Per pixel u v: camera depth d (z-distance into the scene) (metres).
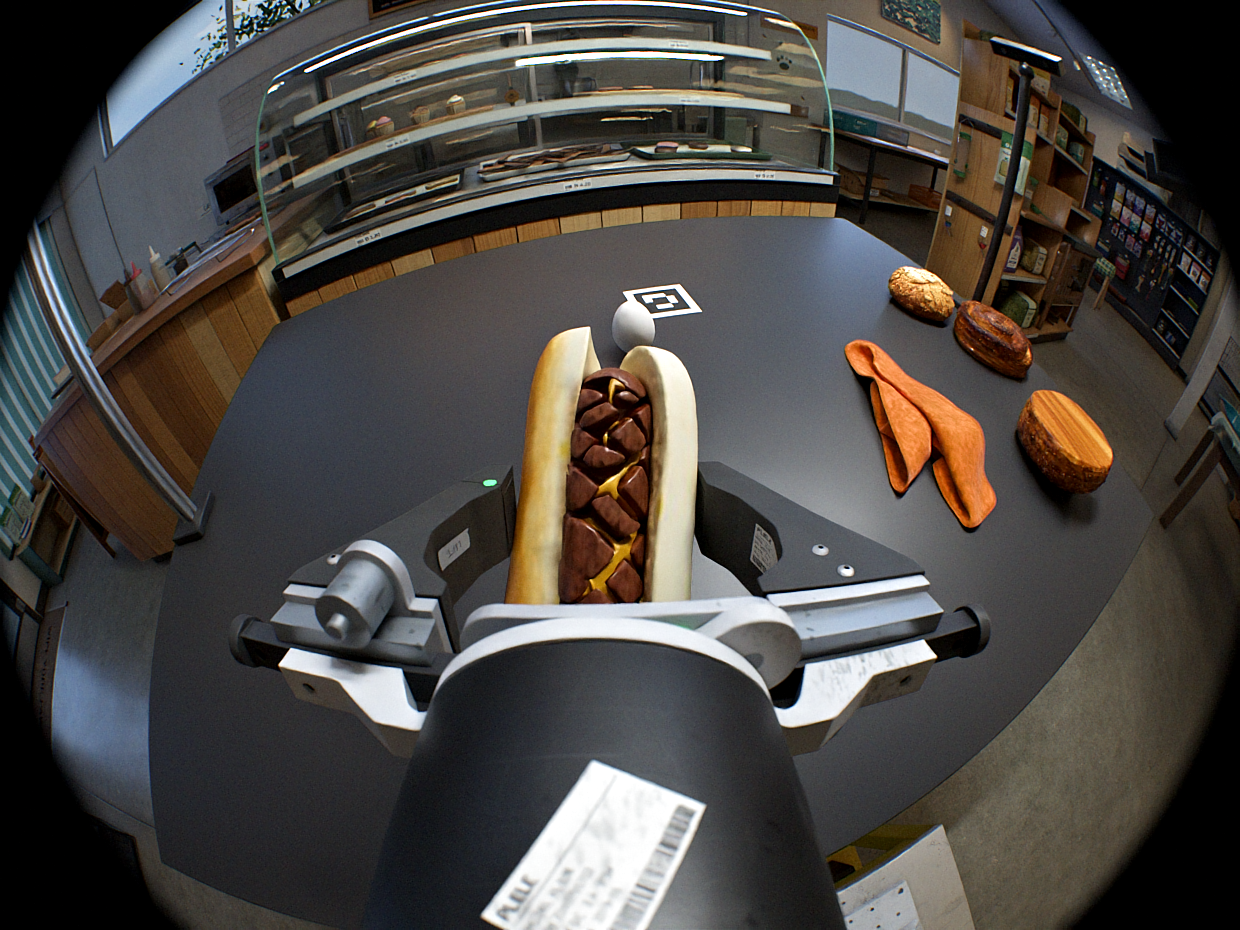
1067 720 0.639
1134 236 2.094
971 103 1.057
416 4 1.406
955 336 0.493
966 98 1.064
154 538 0.980
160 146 1.109
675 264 0.607
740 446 0.369
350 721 0.226
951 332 0.500
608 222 0.881
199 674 0.226
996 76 0.805
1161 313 2.115
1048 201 1.283
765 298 0.536
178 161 1.336
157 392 0.686
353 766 0.205
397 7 1.367
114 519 0.823
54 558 0.945
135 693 0.713
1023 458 0.344
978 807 0.586
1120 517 0.275
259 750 0.197
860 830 0.171
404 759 0.213
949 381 0.426
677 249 0.647
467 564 0.126
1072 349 1.919
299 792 0.183
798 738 0.061
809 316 0.507
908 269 0.517
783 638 0.058
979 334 0.433
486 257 0.674
